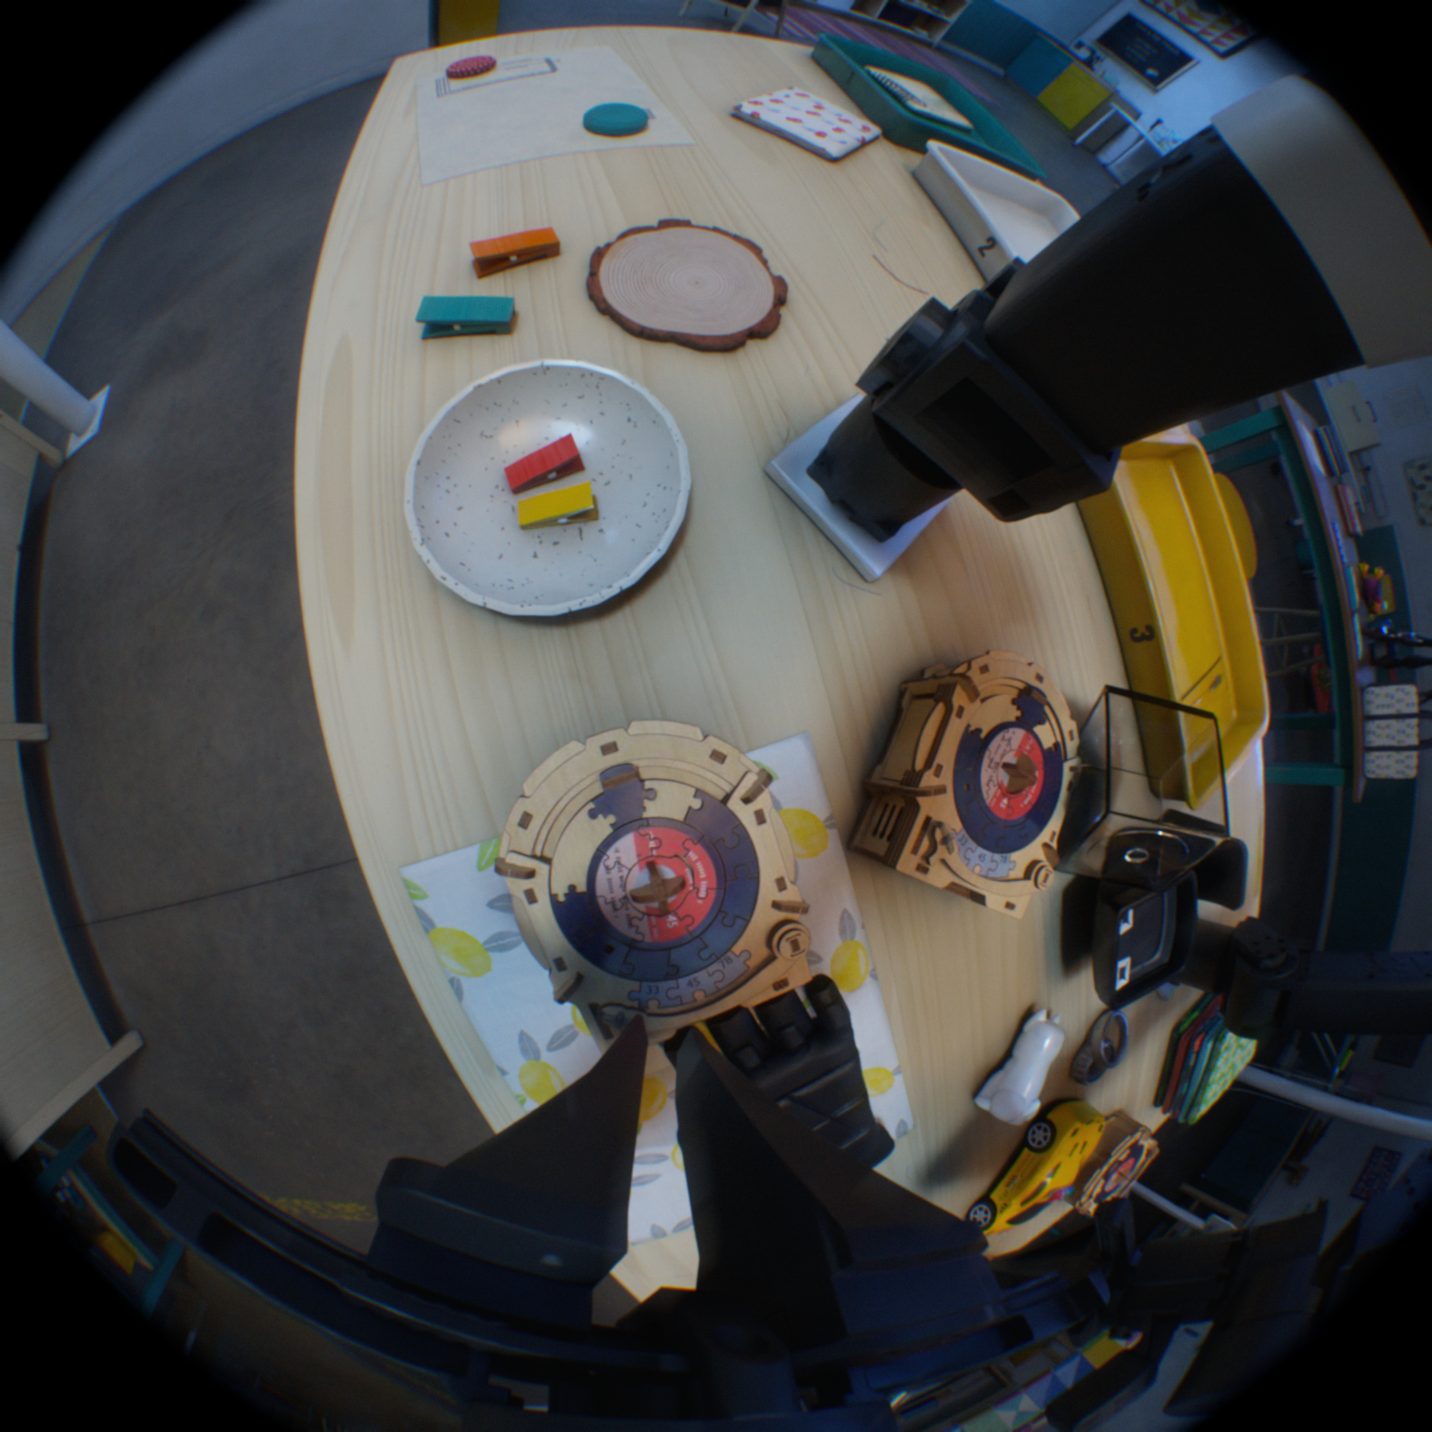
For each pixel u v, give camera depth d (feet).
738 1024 0.721
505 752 0.705
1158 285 0.197
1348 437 4.938
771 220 0.867
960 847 0.719
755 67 0.914
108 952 1.865
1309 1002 0.581
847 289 0.904
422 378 0.674
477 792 0.691
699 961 0.605
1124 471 1.113
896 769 0.802
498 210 0.702
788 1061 0.716
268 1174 2.106
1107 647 1.050
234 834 2.503
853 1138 0.724
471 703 0.694
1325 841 8.028
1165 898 0.850
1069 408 0.359
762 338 0.841
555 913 0.562
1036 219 1.172
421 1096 2.748
